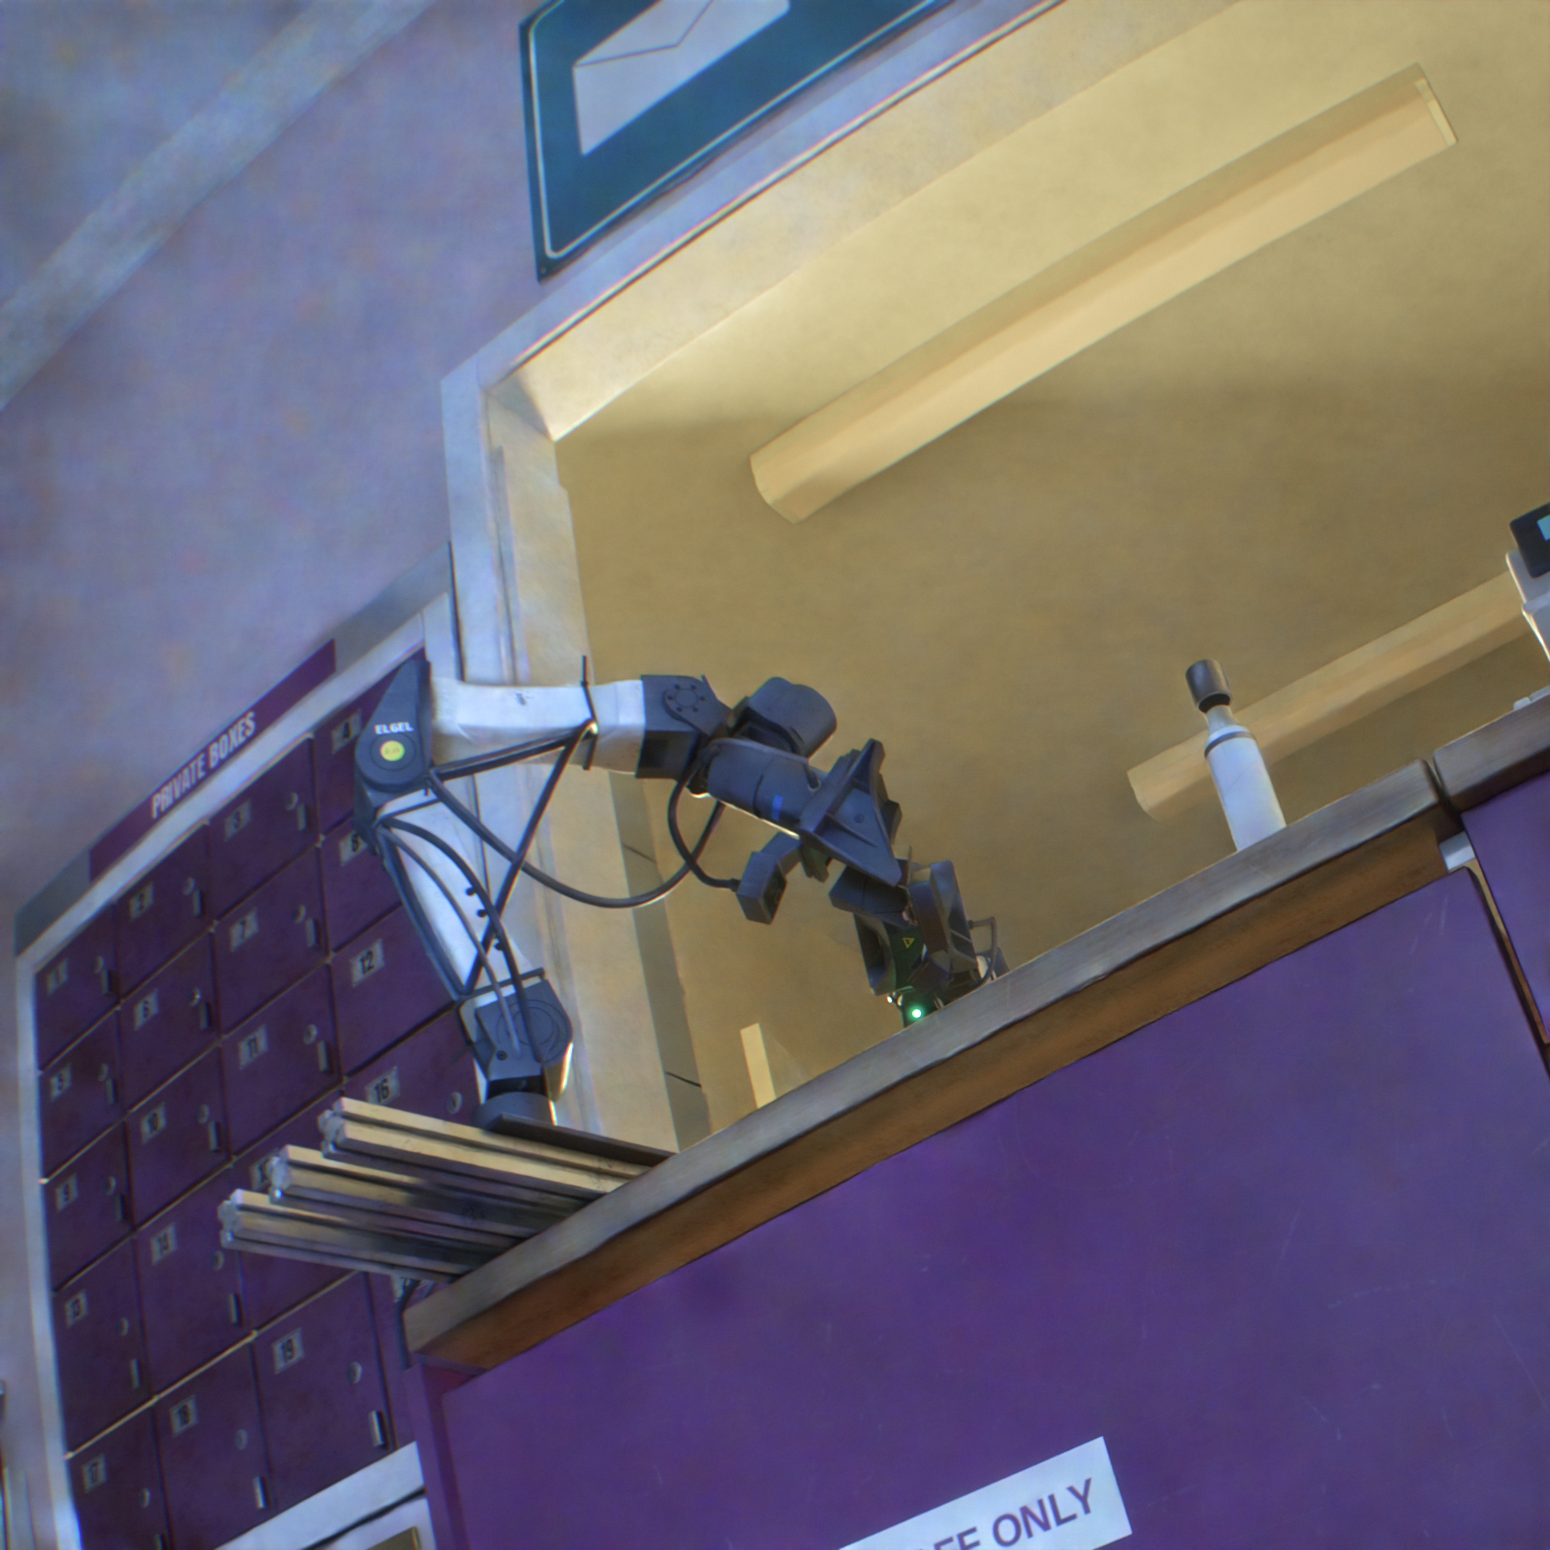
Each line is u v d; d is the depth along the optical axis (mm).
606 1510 1262
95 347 2454
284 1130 1844
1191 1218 1155
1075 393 3199
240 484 2166
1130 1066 1191
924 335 2953
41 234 2403
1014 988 1205
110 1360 1892
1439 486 3772
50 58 2161
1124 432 3332
